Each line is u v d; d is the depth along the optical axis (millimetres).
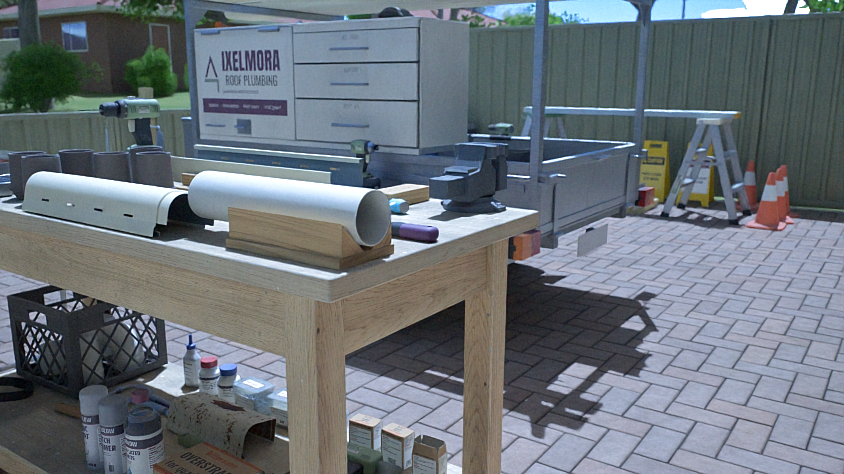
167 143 6792
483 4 4099
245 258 1147
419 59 3126
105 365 2375
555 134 8106
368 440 1799
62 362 2280
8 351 3102
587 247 3398
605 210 3543
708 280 4269
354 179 1671
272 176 1669
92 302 2473
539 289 4069
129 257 1386
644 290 4058
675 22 7125
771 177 5777
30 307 2159
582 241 3335
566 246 5137
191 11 3898
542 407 2586
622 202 3741
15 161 1667
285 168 1640
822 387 2770
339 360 1150
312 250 1112
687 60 7130
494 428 1654
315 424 1129
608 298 3902
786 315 3629
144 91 6367
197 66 3921
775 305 3809
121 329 2314
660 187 7079
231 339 1247
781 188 6039
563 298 3900
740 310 3708
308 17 4632
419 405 2599
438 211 1574
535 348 3164
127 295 1413
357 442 1819
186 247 1221
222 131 3896
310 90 3473
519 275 4358
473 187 1540
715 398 2673
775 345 3212
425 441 1745
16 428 1957
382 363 2991
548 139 4155
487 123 8560
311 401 1125
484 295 1571
